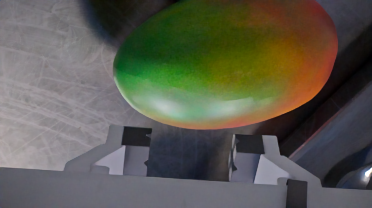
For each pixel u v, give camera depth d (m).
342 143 0.630
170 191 0.237
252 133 0.562
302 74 0.415
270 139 0.287
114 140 0.277
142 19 0.447
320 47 0.417
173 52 0.395
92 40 0.438
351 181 0.660
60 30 0.422
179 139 0.526
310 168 0.628
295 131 0.578
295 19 0.409
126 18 0.441
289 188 0.242
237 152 0.277
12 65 0.420
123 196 0.233
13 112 0.439
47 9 0.410
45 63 0.430
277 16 0.405
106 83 0.462
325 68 0.429
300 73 0.414
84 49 0.439
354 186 0.663
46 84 0.440
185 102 0.406
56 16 0.415
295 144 0.569
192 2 0.411
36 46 0.420
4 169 0.241
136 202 0.231
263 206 0.234
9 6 0.397
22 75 0.427
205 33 0.397
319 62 0.421
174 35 0.398
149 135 0.285
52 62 0.432
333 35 0.429
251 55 0.398
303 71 0.414
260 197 0.238
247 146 0.281
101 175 0.243
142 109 0.421
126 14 0.439
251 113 0.419
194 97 0.403
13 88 0.429
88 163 0.260
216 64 0.396
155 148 0.519
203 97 0.403
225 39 0.396
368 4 0.544
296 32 0.407
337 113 0.552
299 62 0.410
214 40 0.396
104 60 0.451
